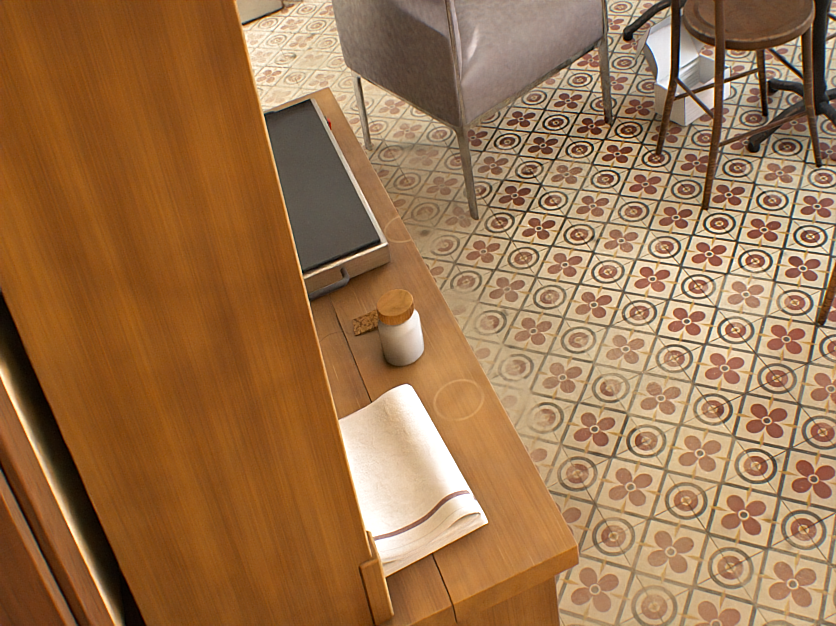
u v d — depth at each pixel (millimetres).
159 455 953
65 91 771
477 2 3386
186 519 999
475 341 2995
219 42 795
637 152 3533
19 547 781
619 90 3849
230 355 930
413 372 1450
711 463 2510
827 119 3466
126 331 882
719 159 3414
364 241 1608
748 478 2455
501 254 3265
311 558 1079
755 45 2979
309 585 1096
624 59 4011
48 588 810
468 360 1446
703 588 2263
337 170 1774
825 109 3346
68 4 742
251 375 947
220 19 786
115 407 913
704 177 3358
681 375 2742
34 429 922
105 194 819
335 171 1773
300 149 1850
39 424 948
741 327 2828
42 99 767
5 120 765
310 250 1619
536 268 3182
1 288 826
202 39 789
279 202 876
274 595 1086
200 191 847
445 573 1194
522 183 3527
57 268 834
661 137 3460
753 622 2178
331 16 4814
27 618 815
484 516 1234
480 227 3390
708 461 2516
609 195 3384
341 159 1808
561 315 3005
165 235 854
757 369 2704
